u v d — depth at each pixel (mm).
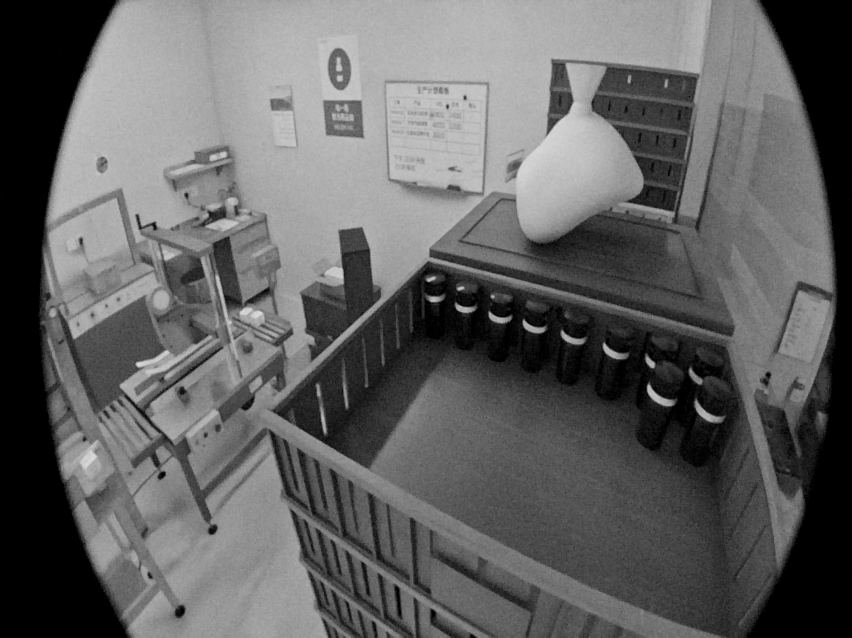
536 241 507
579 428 378
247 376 1952
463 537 207
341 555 314
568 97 731
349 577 314
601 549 277
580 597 179
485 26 2104
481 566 271
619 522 294
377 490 232
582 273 464
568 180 439
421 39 2312
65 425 2346
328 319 2994
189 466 1692
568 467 340
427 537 234
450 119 2403
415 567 257
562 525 295
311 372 322
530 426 381
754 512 232
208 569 1721
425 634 293
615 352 384
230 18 3003
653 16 1689
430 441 366
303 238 3516
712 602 235
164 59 2892
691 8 1361
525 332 433
